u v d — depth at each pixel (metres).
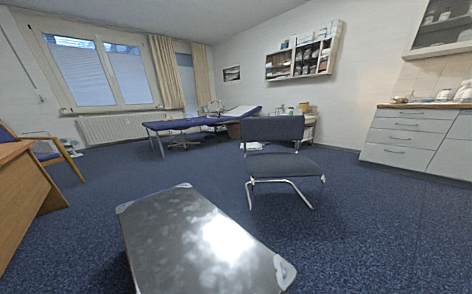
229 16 2.460
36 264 0.858
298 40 2.265
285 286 0.469
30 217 0.856
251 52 3.055
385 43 1.779
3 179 0.783
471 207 1.159
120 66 2.953
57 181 1.793
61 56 2.477
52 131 2.610
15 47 2.145
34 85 2.344
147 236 0.665
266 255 0.566
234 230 0.679
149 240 0.645
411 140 1.491
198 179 1.720
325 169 1.845
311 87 2.492
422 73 1.659
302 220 1.095
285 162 1.072
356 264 0.798
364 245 0.897
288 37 2.487
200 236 0.656
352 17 1.898
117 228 1.085
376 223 1.047
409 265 0.784
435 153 1.412
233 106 3.940
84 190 1.583
